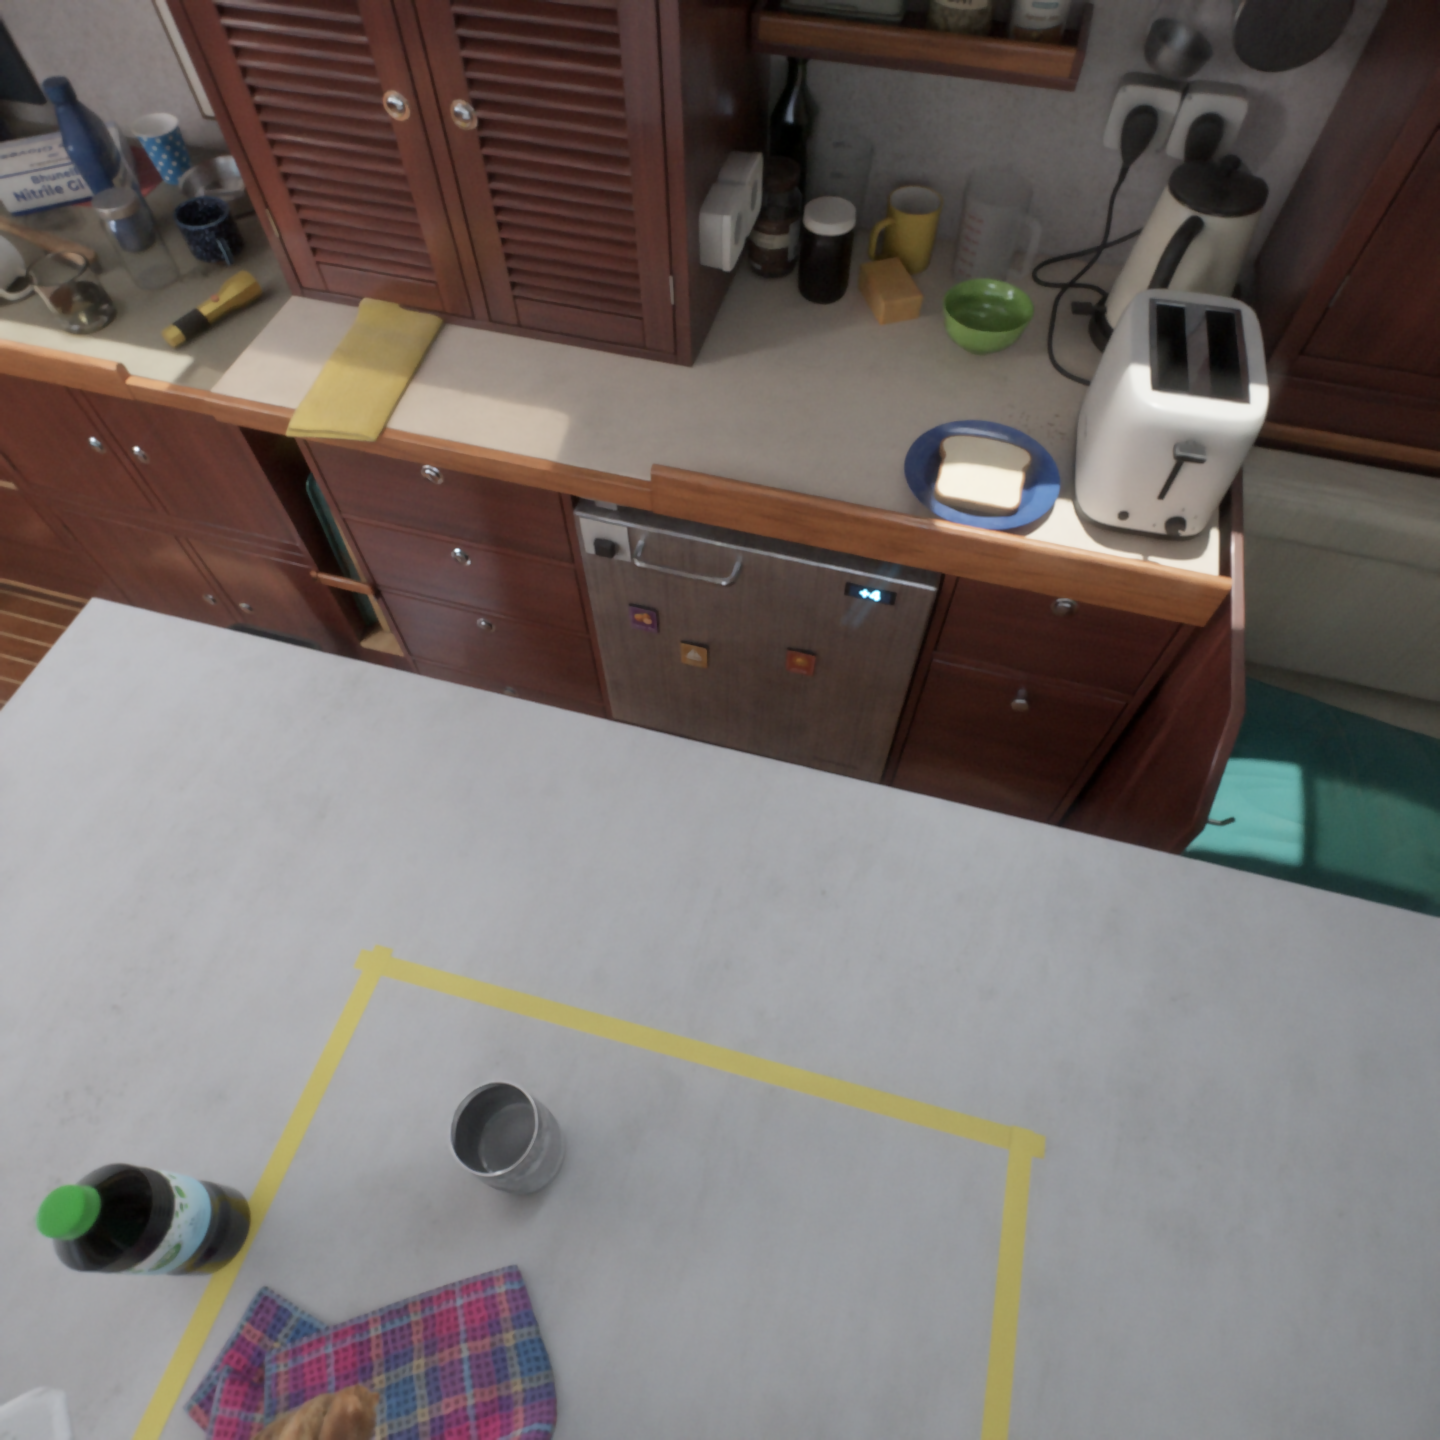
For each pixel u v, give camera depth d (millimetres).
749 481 1195
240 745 975
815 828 918
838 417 1258
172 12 1100
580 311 1288
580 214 1168
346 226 1294
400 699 1004
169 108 1680
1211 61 1195
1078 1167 756
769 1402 676
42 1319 708
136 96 1679
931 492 1164
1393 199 1028
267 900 884
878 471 1203
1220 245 1160
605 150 1090
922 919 868
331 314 1390
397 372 1302
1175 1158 758
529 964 849
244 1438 658
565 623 1536
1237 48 1106
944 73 1169
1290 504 1259
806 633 1351
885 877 890
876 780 1645
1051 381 1292
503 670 1727
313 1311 709
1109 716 1334
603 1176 756
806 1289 713
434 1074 799
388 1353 691
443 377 1311
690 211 1140
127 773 959
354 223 1274
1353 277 1100
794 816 925
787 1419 671
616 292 1251
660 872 895
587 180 1129
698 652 1462
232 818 930
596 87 1036
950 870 893
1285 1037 808
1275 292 1247
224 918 875
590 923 869
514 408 1274
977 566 1137
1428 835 1316
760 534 1199
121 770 961
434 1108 784
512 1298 704
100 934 868
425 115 1116
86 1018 827
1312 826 1318
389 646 1793
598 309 1275
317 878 896
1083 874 889
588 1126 776
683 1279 717
